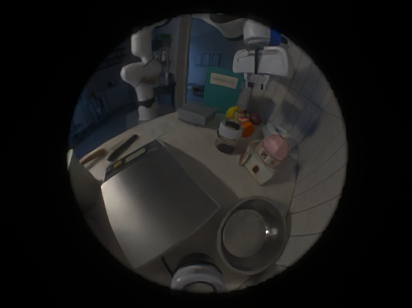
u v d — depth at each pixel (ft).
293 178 0.809
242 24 0.277
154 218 0.336
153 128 1.031
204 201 0.439
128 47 3.860
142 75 1.080
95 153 0.566
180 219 0.361
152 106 1.666
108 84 5.090
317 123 0.847
